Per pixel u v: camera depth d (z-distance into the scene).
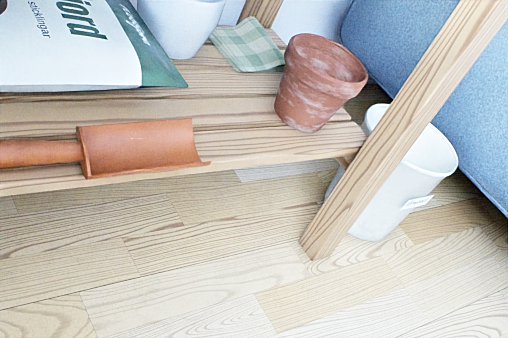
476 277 1.017
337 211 0.818
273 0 0.908
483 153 0.926
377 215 0.916
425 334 0.858
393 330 0.837
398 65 1.035
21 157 0.489
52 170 0.522
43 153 0.498
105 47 0.586
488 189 0.935
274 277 0.818
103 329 0.652
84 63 0.567
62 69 0.554
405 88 0.705
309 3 1.125
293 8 1.112
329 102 0.705
